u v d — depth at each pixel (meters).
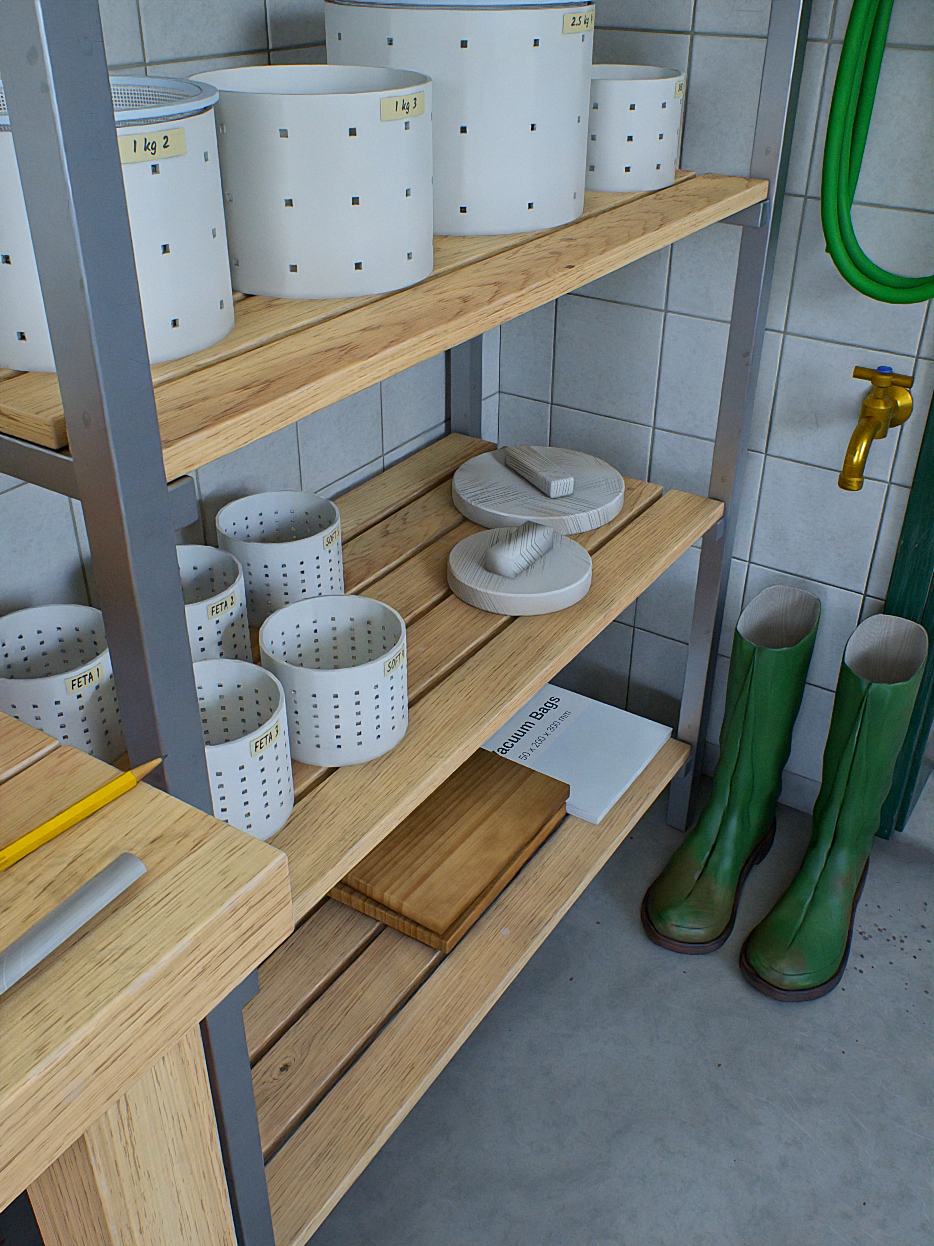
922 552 1.351
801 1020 1.312
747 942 1.385
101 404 0.505
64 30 0.435
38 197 0.468
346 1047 1.096
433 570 1.173
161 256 0.633
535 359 1.541
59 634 0.936
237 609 0.964
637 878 1.504
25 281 0.616
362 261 0.765
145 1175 0.502
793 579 1.474
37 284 0.616
